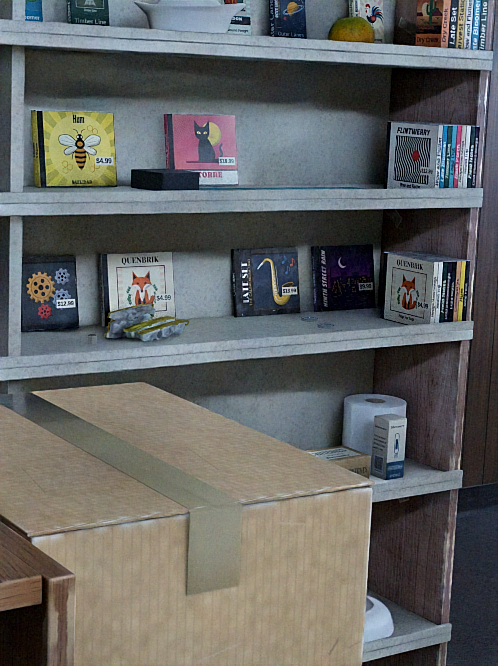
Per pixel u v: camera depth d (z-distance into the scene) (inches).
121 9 91.69
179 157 95.02
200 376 100.14
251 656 44.53
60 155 89.65
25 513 41.23
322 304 103.69
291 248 102.11
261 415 103.75
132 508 42.15
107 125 91.51
